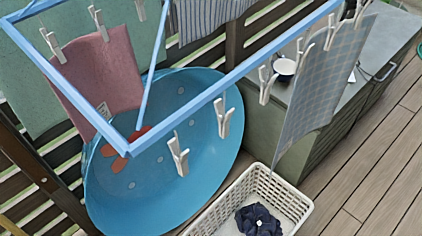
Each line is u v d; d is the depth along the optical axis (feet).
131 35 2.236
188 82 4.510
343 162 5.662
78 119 1.937
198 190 5.288
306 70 1.871
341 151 5.808
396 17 5.310
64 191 3.764
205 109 5.024
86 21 1.908
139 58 2.409
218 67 5.061
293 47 4.859
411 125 6.159
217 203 4.308
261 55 1.166
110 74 1.969
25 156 2.921
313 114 2.364
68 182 4.042
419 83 6.870
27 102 1.917
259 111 4.736
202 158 5.442
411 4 8.497
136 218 4.648
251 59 1.154
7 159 3.190
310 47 1.397
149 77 0.968
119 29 1.760
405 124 6.177
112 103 2.167
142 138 0.942
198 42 4.335
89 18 1.913
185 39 2.624
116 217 4.356
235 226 4.949
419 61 7.314
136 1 1.793
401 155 5.736
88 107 1.023
